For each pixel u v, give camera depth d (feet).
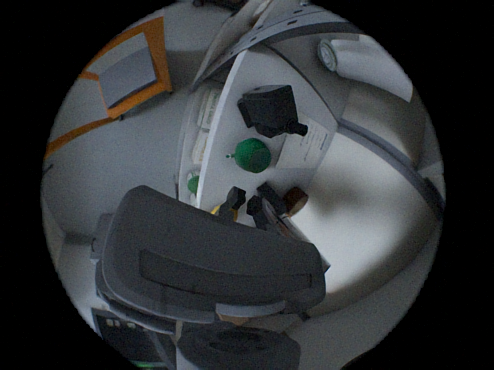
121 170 2.321
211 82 1.166
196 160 1.579
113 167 2.107
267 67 0.414
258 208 0.418
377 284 0.542
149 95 1.374
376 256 0.684
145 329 0.880
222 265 0.212
